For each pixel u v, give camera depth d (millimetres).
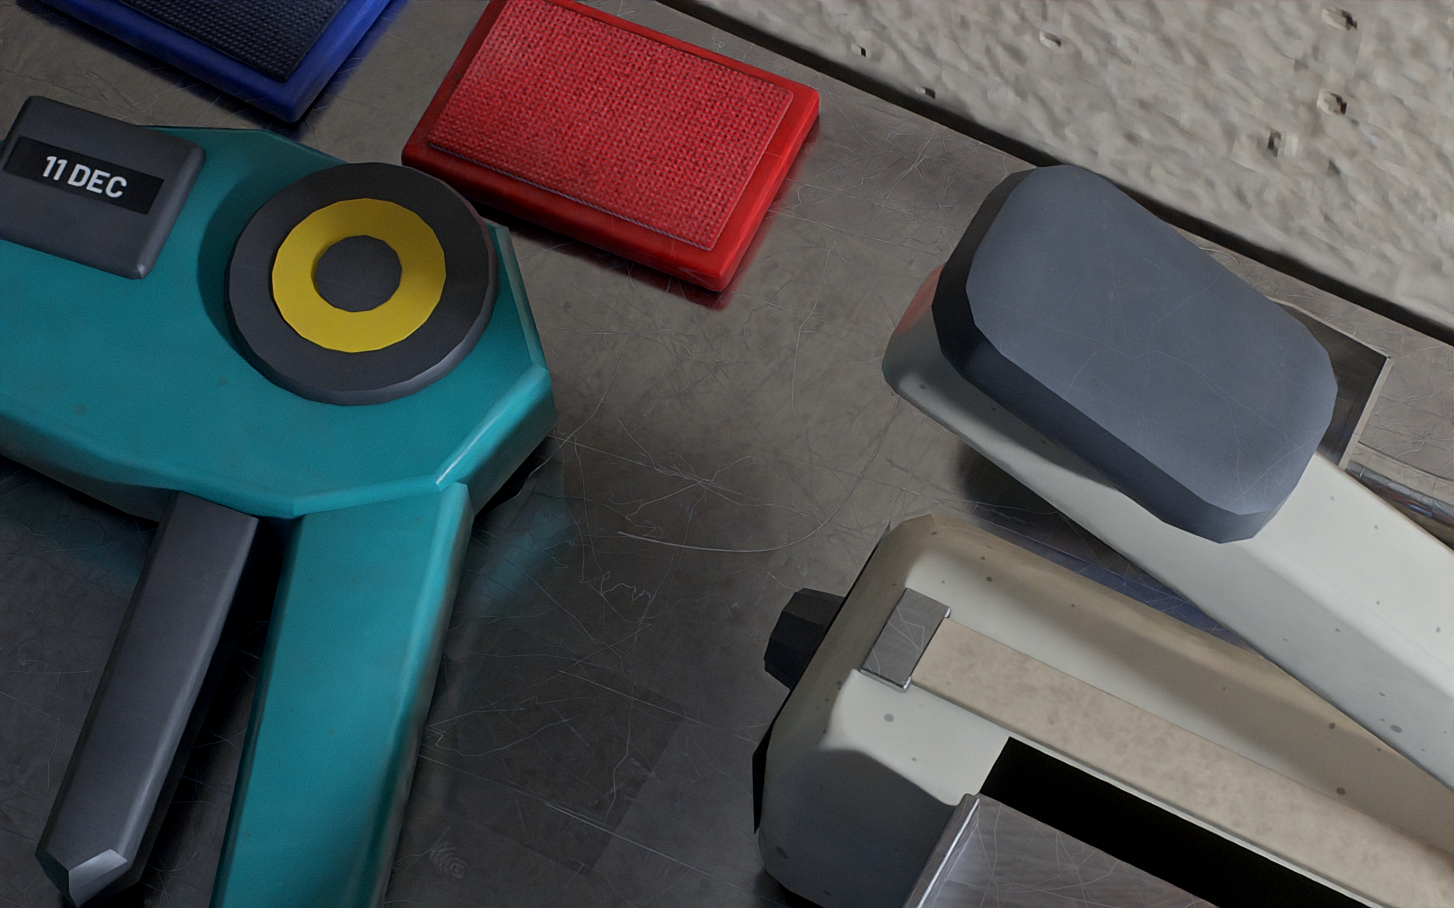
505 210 1045
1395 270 1048
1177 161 1058
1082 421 731
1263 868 871
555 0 1069
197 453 968
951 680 891
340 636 949
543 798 963
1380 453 979
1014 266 730
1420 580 766
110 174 1000
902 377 769
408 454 966
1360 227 1040
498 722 974
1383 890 865
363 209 992
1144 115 1048
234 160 1005
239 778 938
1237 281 749
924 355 759
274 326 979
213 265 992
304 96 1057
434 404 972
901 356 766
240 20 1064
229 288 984
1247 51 1002
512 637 985
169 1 1068
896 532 926
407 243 987
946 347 734
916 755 885
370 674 944
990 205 742
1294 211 1049
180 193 999
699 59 1056
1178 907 866
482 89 1052
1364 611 761
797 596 940
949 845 861
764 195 1038
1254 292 750
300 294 982
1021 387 731
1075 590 908
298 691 943
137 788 937
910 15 1065
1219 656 900
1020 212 735
